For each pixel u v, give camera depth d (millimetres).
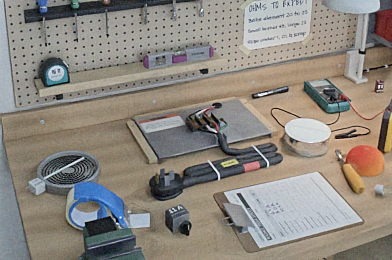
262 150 1649
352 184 1497
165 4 1777
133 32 1775
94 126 1818
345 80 2095
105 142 1733
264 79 2005
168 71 1752
